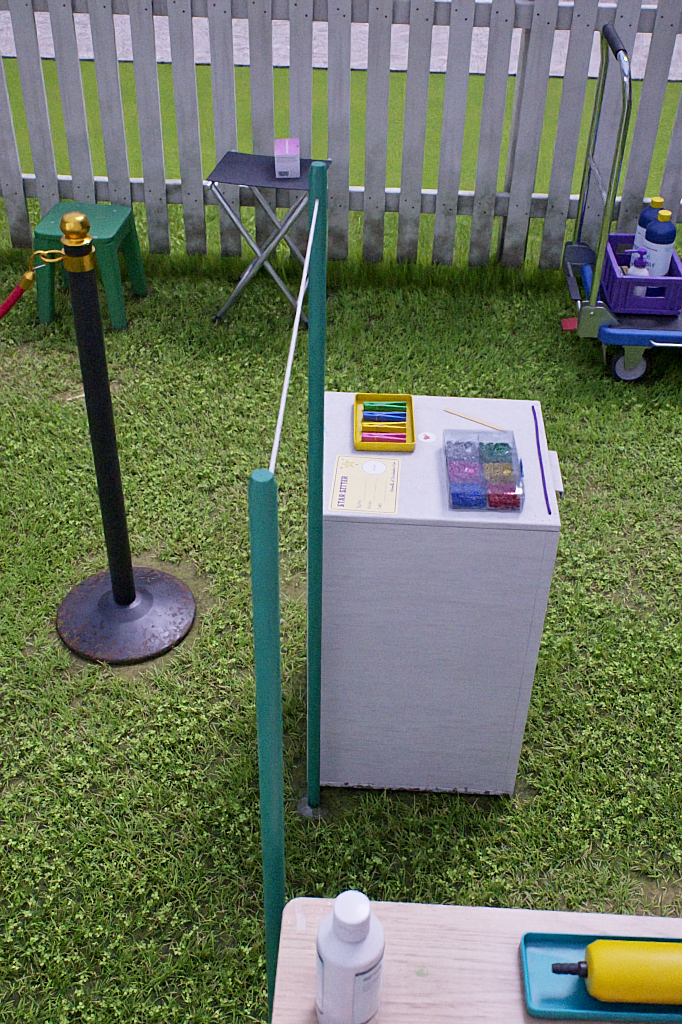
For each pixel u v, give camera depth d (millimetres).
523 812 2025
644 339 3101
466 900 1877
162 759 2104
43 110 3470
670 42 3258
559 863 1951
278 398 3110
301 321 3490
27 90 3434
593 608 2465
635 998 954
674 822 2016
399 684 1888
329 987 905
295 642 2360
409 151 3493
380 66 3340
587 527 2706
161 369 3252
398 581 1746
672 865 1956
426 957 1011
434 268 3761
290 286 3634
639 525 2717
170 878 1908
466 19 3246
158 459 2872
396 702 1916
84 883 1888
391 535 1690
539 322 3510
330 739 1983
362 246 3763
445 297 3632
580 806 2048
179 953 1785
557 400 3145
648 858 1966
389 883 1914
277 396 3148
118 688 2241
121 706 2203
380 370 3263
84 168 3578
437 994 984
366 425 1837
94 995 1747
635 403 3142
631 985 950
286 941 1021
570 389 3170
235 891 1898
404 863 1948
